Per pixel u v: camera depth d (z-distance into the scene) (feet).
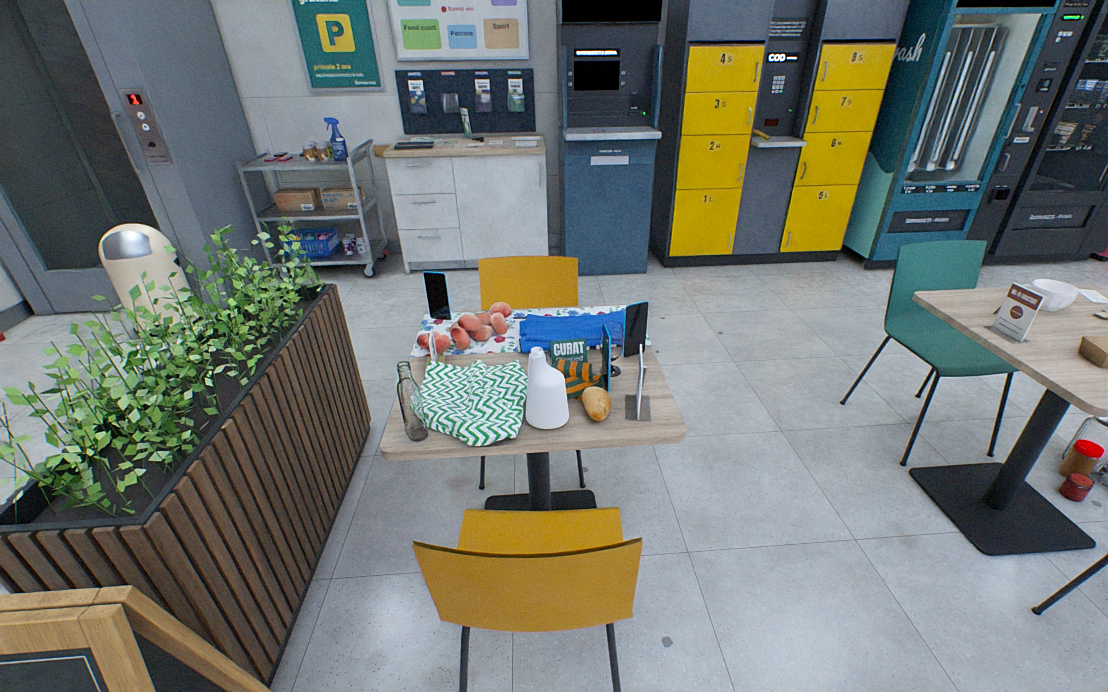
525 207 12.383
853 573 5.585
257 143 12.778
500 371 4.431
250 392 4.518
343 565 5.729
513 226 12.596
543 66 12.419
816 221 12.789
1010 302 5.042
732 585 5.474
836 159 12.045
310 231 13.260
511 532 4.273
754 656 4.838
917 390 8.505
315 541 5.615
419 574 5.623
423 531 6.122
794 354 9.524
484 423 3.803
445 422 3.839
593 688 4.610
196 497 3.714
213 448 3.987
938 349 6.751
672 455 7.214
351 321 10.837
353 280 12.746
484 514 4.417
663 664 4.783
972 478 6.710
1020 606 5.241
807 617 5.162
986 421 7.795
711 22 10.483
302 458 5.404
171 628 2.503
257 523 4.491
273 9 11.435
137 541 3.293
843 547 5.873
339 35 11.773
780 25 10.949
